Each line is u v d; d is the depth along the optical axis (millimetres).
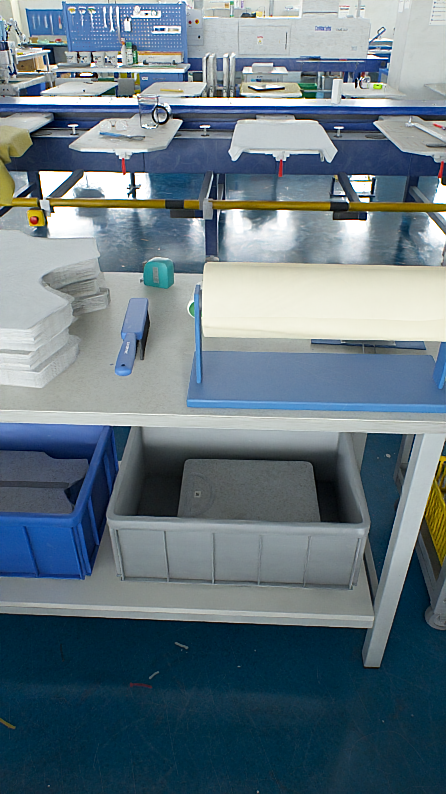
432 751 1265
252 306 862
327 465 1640
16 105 3640
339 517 1551
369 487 1966
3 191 2668
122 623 1529
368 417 940
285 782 1214
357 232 4223
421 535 1531
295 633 1505
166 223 4399
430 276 862
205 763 1245
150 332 1187
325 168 3288
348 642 1483
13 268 1174
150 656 1451
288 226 4339
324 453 1615
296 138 2753
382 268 879
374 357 1067
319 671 1418
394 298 853
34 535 1317
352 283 859
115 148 2574
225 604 1341
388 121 3204
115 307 1287
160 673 1414
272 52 7789
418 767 1239
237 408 960
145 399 983
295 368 1034
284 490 1481
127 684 1391
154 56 6535
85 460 1611
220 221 4441
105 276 1437
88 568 1387
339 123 3611
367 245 3990
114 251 3887
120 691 1376
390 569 1202
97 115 3727
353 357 1067
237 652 1460
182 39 6633
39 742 1280
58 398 985
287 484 1500
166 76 6313
